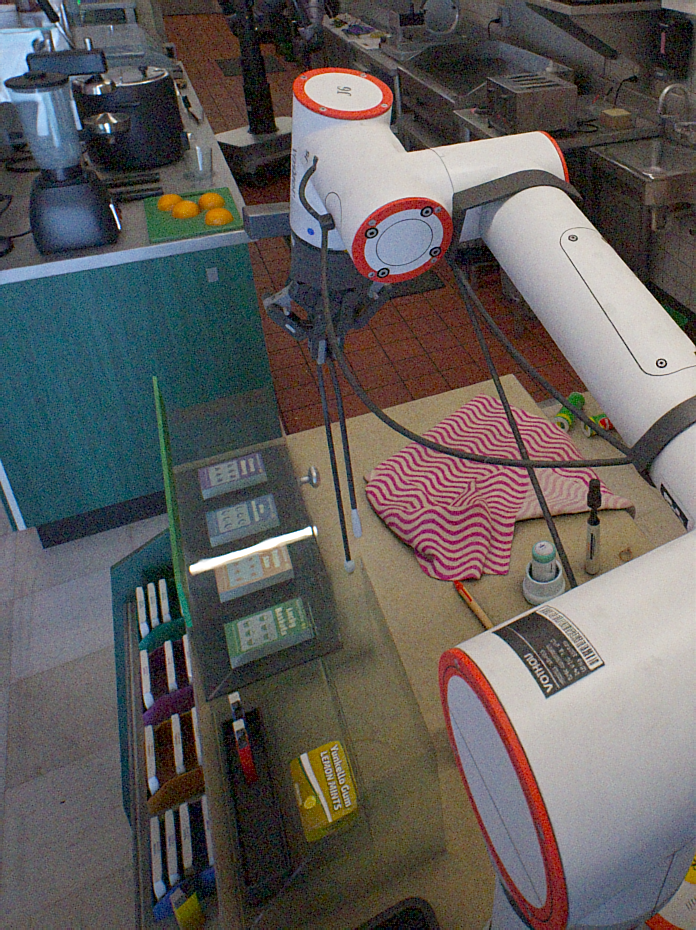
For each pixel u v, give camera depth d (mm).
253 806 880
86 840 1700
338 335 826
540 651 343
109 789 1795
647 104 3521
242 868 801
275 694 1009
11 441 2253
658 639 350
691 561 391
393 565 1201
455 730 384
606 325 530
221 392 2492
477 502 1255
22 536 2477
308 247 721
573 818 303
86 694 2002
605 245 589
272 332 3605
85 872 1645
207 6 11888
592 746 316
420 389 3217
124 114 2539
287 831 864
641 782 318
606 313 535
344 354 3446
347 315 807
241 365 2489
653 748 324
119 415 2369
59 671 2059
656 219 3320
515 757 308
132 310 2270
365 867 834
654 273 3799
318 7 5166
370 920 770
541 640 349
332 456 957
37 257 2148
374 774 921
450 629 1100
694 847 363
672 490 476
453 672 362
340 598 1145
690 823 333
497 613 1125
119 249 2201
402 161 612
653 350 512
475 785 374
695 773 330
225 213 2345
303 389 3207
